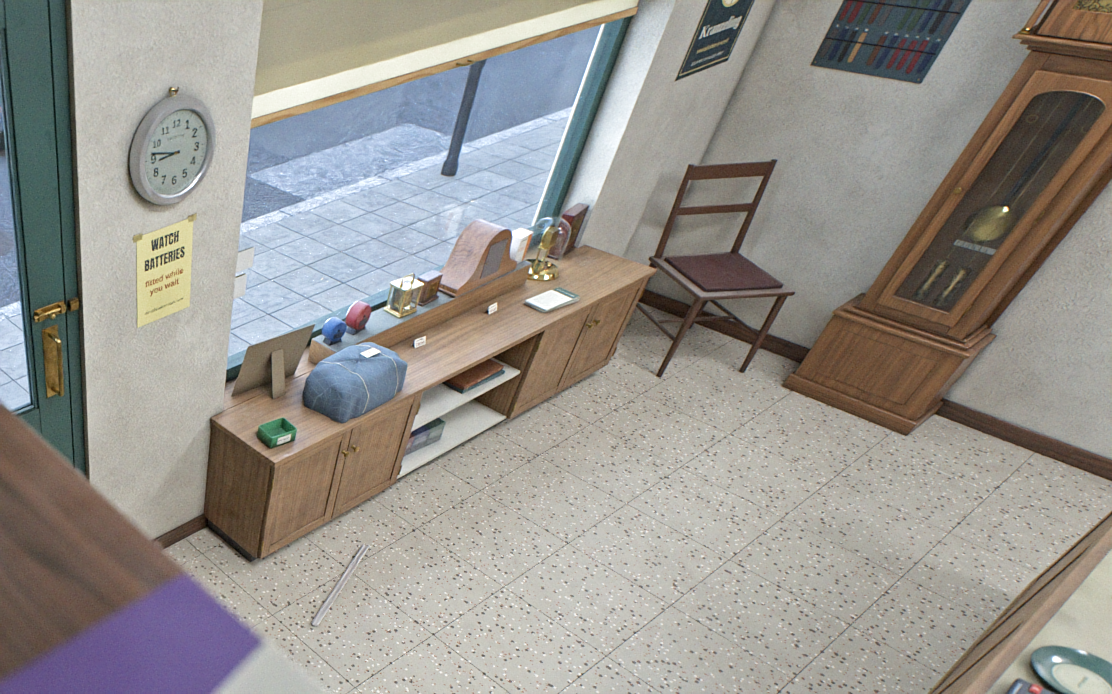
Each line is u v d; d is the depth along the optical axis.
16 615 0.562
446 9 2.685
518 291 3.573
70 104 2.025
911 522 3.211
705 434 3.675
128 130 2.132
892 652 2.773
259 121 2.504
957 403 3.616
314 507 3.165
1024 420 3.463
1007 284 3.198
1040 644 1.694
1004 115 2.999
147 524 3.178
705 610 2.946
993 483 3.347
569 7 3.023
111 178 2.187
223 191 2.431
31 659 0.533
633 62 3.360
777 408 3.786
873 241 3.634
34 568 0.594
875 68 3.407
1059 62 2.857
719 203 4.056
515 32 2.936
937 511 3.247
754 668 2.755
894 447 3.542
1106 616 1.736
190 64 2.124
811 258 3.841
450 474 3.567
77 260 2.303
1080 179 2.923
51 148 2.063
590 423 3.777
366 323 3.198
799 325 3.985
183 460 3.073
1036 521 3.180
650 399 3.888
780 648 2.809
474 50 2.870
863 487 3.370
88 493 0.652
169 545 3.325
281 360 3.018
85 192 2.166
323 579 3.155
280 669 0.427
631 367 4.091
